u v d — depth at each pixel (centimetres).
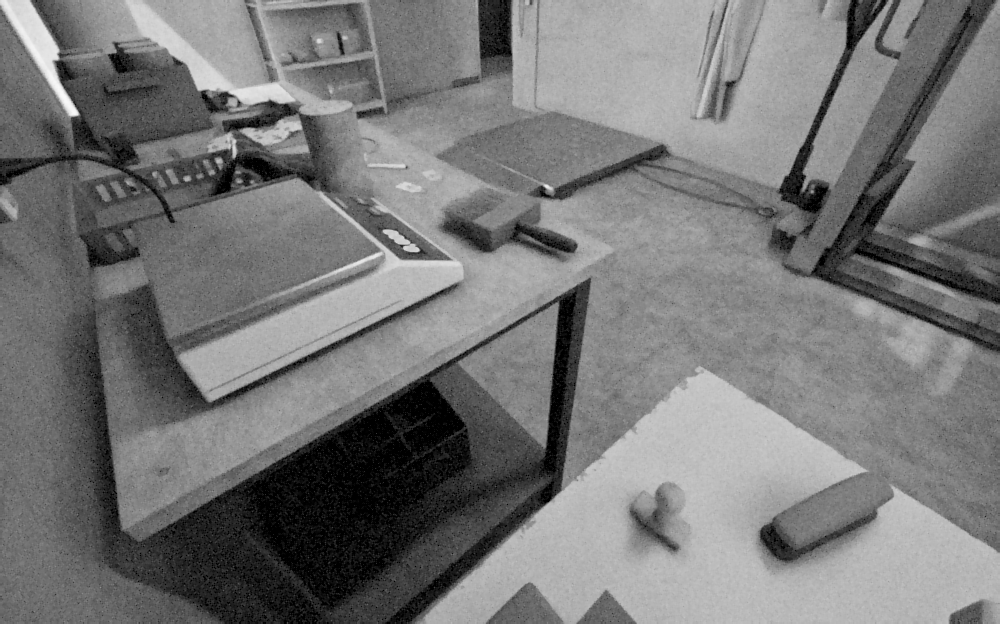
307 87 413.8
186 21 337.3
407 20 443.2
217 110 142.0
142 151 113.0
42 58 261.1
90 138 122.2
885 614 42.7
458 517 106.1
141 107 114.7
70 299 65.7
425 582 95.3
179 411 47.8
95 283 67.1
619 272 215.3
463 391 136.5
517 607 29.6
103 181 84.2
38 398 43.2
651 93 323.7
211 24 347.6
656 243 235.6
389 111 443.1
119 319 60.3
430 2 449.2
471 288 64.2
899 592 44.1
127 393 49.9
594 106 368.3
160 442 44.8
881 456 135.6
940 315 176.1
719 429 59.4
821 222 192.3
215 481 42.0
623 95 342.6
